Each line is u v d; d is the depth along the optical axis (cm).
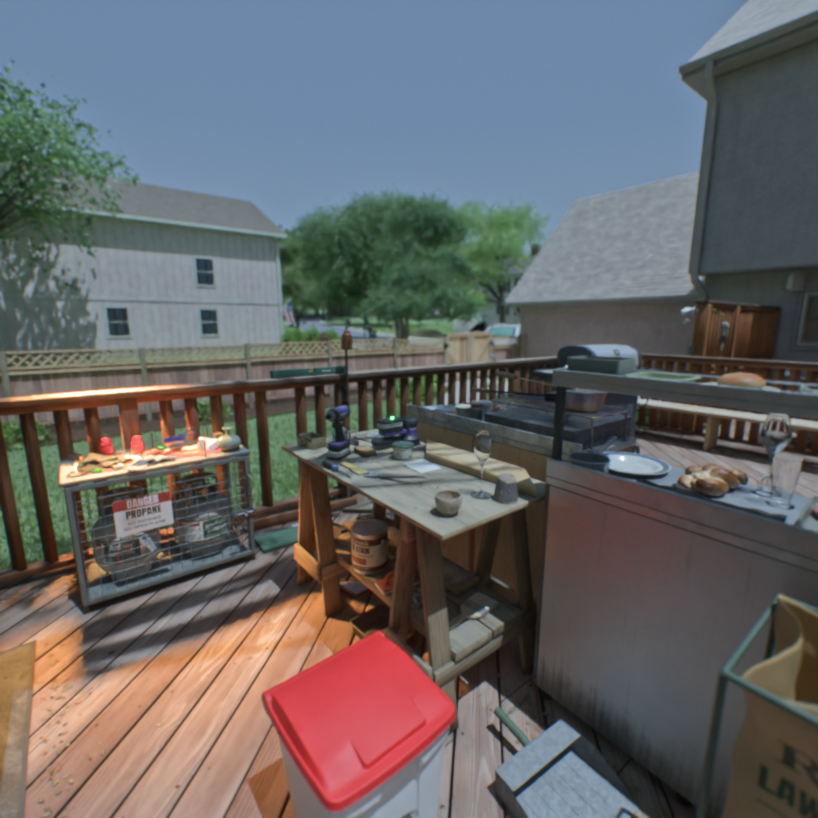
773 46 625.2
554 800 129.9
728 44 678.1
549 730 143.5
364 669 124.2
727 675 75.1
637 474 150.5
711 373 566.9
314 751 102.8
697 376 125.4
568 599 149.8
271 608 218.5
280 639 198.3
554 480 148.7
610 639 139.0
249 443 730.4
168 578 233.4
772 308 693.2
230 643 194.5
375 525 203.8
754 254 692.0
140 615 212.8
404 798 112.6
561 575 150.9
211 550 259.1
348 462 197.1
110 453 240.0
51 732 151.6
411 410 253.1
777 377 457.9
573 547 145.8
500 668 180.5
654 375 134.4
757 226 684.9
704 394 110.4
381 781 100.2
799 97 629.5
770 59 649.1
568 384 140.2
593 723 147.7
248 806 128.6
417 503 152.3
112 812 126.7
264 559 263.9
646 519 125.6
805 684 92.6
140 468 219.2
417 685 121.3
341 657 131.6
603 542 137.0
